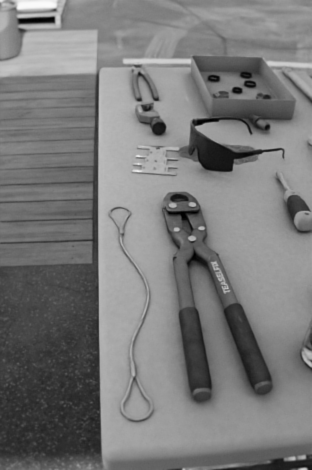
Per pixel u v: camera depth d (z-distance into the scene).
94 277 1.853
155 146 0.988
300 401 0.546
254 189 0.884
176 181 0.894
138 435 0.509
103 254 0.735
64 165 2.470
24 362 1.537
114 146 0.988
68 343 1.606
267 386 0.540
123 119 1.086
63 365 1.536
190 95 1.205
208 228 0.790
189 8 5.161
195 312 0.618
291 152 0.998
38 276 1.845
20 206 2.188
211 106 1.085
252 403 0.543
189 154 0.966
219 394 0.552
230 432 0.514
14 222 2.096
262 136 1.048
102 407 0.540
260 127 1.055
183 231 0.752
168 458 0.499
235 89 1.237
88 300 1.760
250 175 0.920
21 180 2.354
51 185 2.326
